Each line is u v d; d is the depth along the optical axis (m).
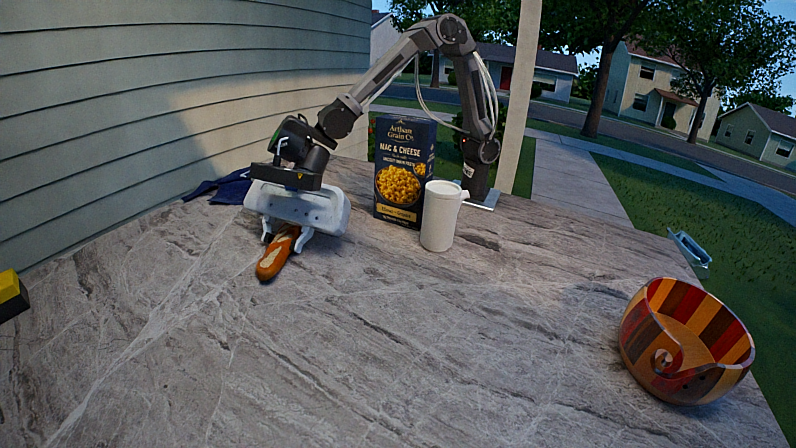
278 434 0.225
